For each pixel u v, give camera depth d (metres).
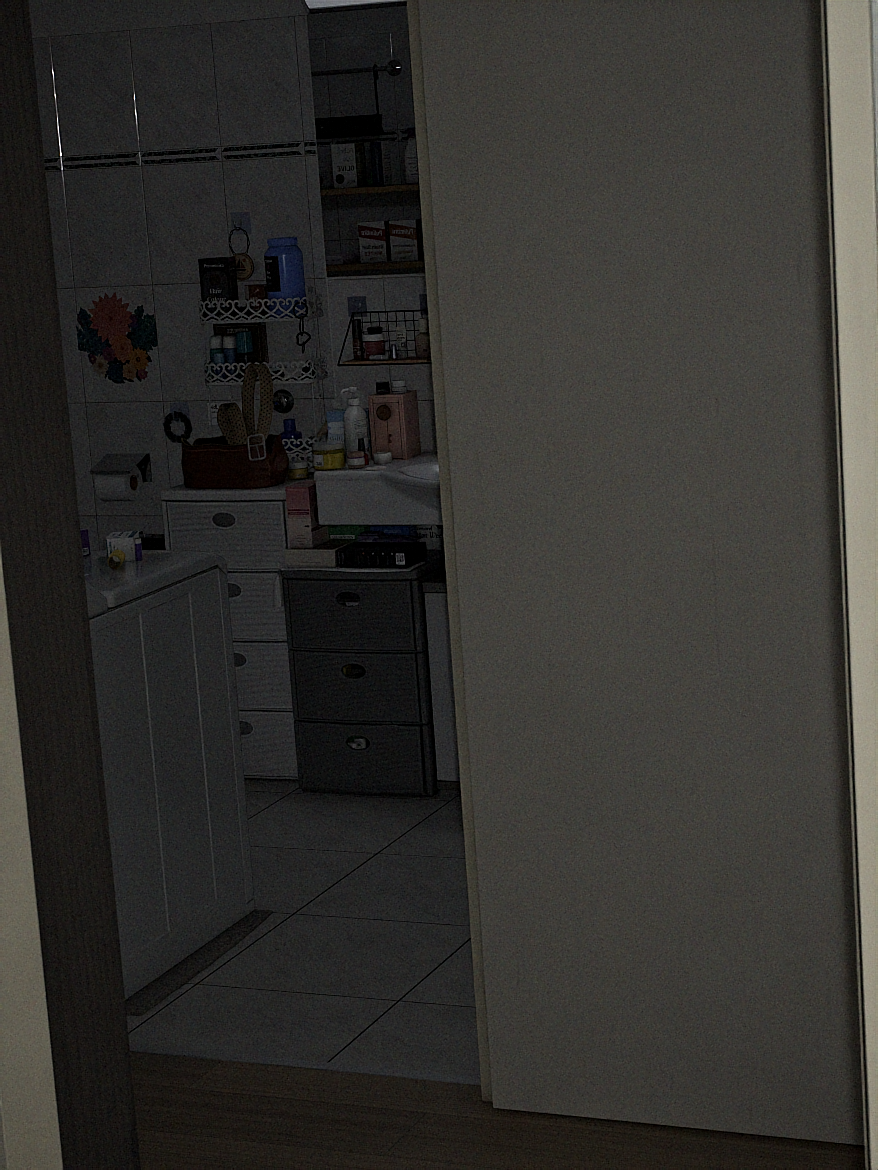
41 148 2.913
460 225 4.103
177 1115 4.501
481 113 4.051
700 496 4.036
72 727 2.986
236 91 6.792
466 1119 4.394
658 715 4.140
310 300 6.749
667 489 4.055
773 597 4.022
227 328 6.899
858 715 1.992
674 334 3.999
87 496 7.230
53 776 2.948
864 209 1.910
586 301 4.045
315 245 6.792
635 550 4.098
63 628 2.965
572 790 4.228
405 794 6.478
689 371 4.001
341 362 6.733
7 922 2.461
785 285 3.913
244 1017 4.969
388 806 6.409
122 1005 3.106
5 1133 2.463
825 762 4.044
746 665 4.063
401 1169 4.206
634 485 4.076
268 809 6.459
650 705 4.142
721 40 3.876
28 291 2.887
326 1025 4.894
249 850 5.582
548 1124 4.349
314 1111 4.476
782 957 4.141
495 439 4.155
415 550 6.394
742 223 3.920
